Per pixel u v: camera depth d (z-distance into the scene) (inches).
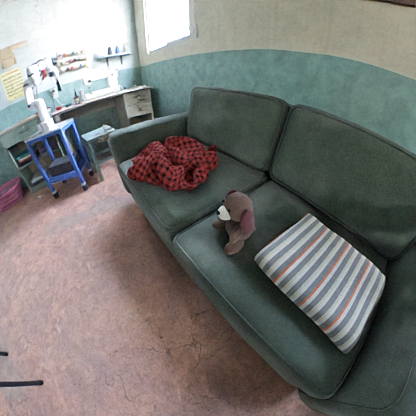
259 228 22.99
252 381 19.85
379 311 13.20
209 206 26.79
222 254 20.06
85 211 49.29
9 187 54.95
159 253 38.87
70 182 62.63
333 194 21.06
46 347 20.48
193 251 20.75
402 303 10.01
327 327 11.48
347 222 20.55
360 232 19.25
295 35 20.13
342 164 19.31
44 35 33.48
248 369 21.43
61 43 40.32
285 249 17.06
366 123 19.53
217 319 28.28
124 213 48.50
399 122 14.97
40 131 39.35
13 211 49.77
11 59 29.59
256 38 25.74
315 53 19.75
